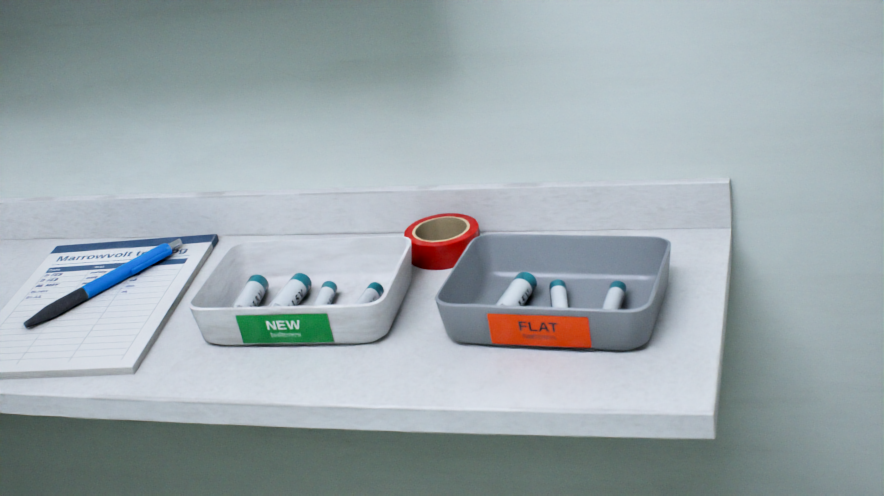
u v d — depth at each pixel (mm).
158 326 806
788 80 780
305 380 729
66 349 793
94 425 1078
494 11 808
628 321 690
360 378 722
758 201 824
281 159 902
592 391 675
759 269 847
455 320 727
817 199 812
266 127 892
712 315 730
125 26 882
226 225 931
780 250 836
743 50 778
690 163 824
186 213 936
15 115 943
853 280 833
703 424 644
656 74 801
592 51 804
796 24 761
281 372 741
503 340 724
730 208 823
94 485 1115
